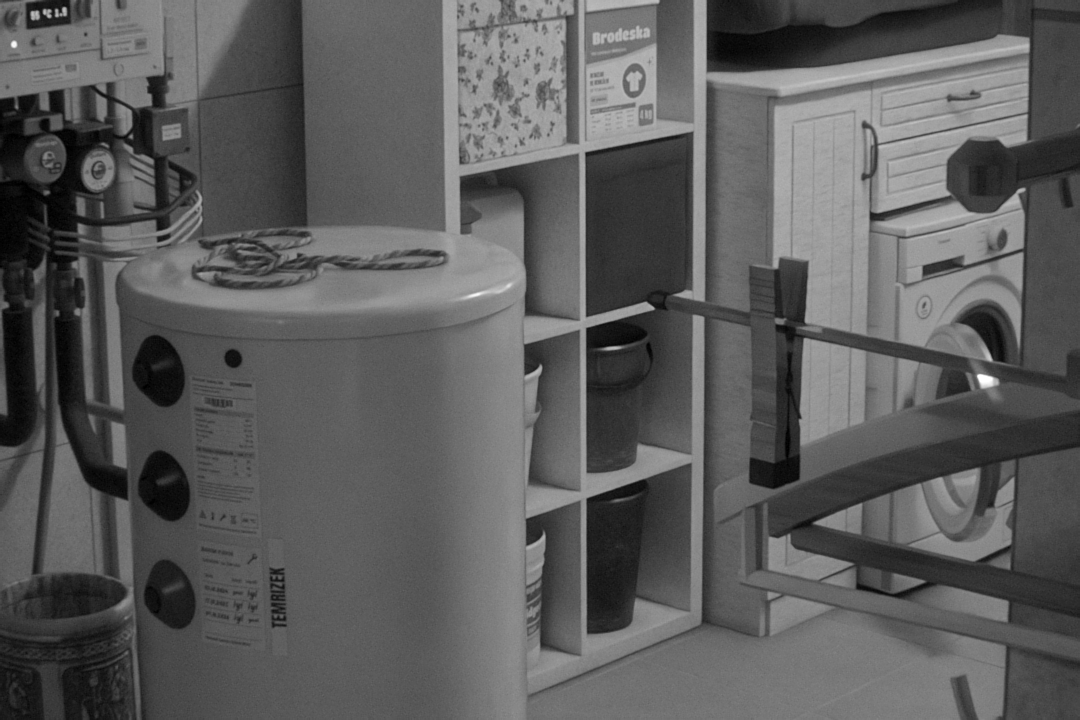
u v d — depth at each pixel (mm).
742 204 5240
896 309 5465
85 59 4044
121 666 4034
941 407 839
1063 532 986
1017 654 1011
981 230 5607
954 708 5013
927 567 922
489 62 4750
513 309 3603
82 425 4253
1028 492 994
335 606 3492
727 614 5473
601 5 4955
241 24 4882
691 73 5186
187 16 4779
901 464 920
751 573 911
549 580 5234
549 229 5054
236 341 3415
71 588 4169
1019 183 658
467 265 3652
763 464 813
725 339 5338
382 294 3476
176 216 4839
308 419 3427
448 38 4643
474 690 3626
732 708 5034
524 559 3749
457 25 4667
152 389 3470
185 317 3439
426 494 3502
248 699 3540
